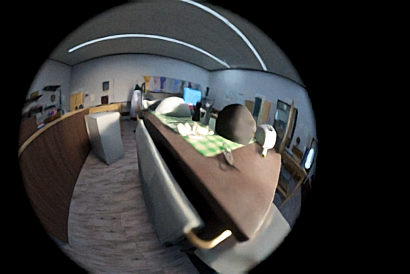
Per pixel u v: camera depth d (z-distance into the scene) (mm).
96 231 418
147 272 182
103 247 298
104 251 263
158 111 558
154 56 2712
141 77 3084
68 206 461
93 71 2075
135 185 1037
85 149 1281
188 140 258
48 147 361
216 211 100
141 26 773
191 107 635
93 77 2228
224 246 119
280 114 3638
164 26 857
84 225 406
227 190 113
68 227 254
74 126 920
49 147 378
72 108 1113
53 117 424
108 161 1235
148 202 300
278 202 403
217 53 1809
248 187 112
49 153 372
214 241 71
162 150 393
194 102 794
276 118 4225
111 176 1094
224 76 3162
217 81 3671
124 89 3093
